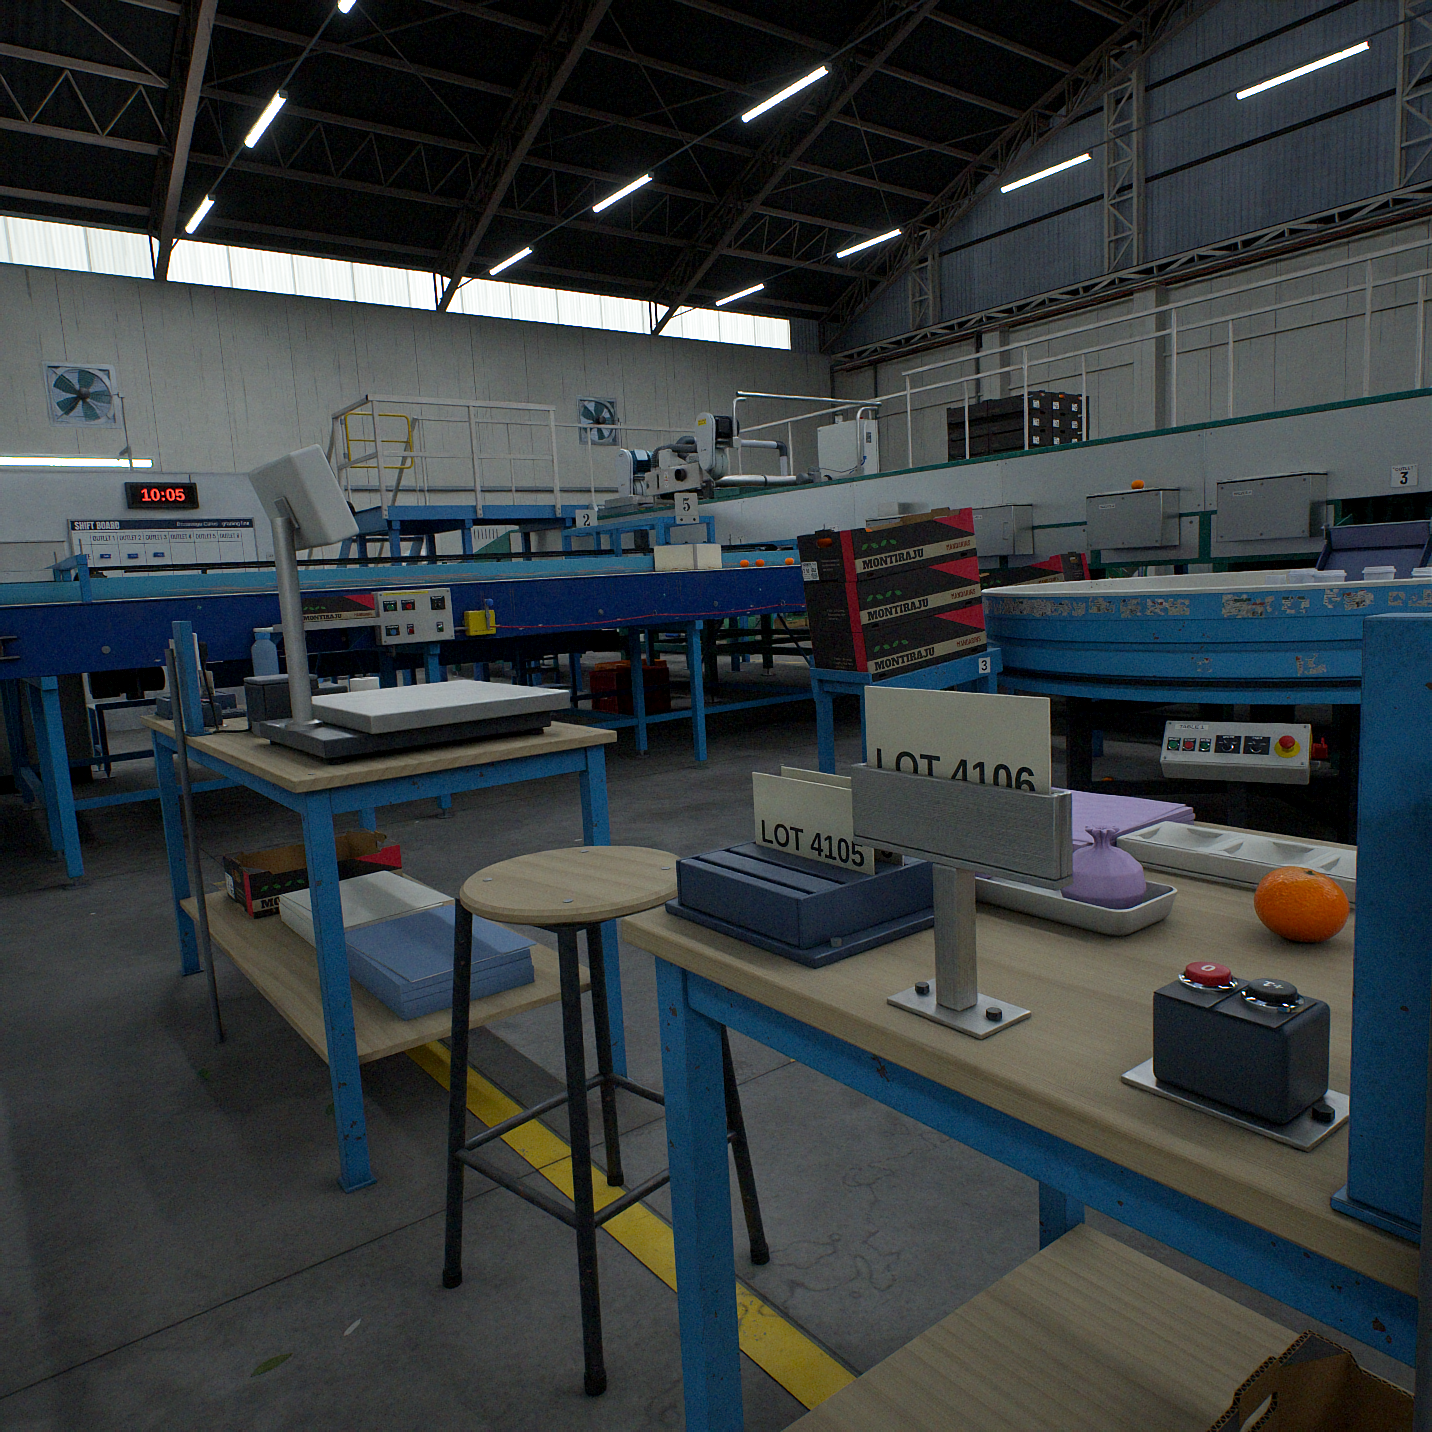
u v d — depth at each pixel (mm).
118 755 5850
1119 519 5397
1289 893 755
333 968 1796
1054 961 763
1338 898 751
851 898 812
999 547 5999
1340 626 2911
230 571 9546
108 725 9075
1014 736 624
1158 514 5226
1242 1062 531
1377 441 4566
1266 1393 892
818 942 794
